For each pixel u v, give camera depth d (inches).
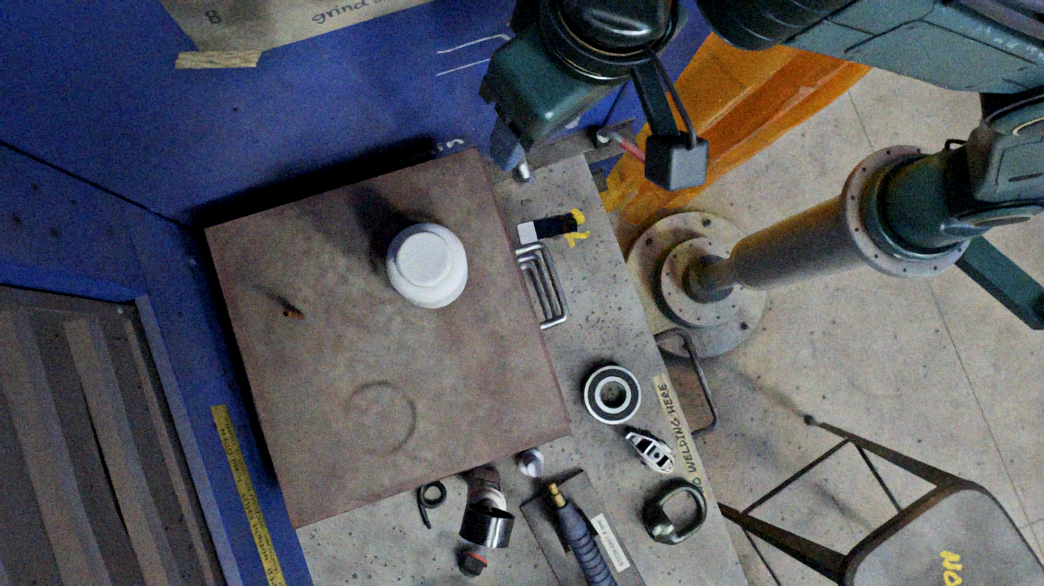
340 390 23.03
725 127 72.36
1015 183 24.07
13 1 12.02
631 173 71.10
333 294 23.34
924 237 31.81
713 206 71.37
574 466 32.26
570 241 33.35
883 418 70.33
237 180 23.75
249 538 21.42
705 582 32.14
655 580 31.98
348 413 22.97
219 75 16.74
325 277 23.37
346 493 22.70
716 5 11.34
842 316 71.14
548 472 32.15
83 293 18.13
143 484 18.05
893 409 70.50
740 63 73.24
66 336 16.79
